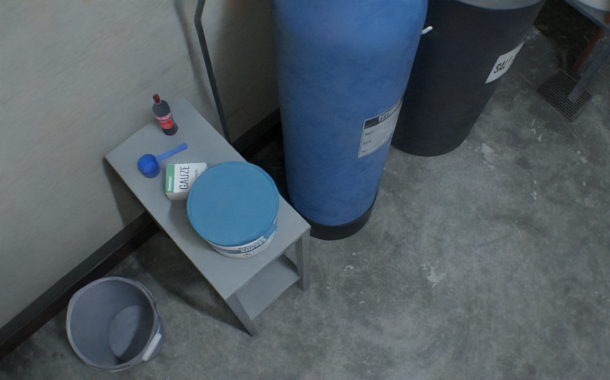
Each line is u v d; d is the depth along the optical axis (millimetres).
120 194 1523
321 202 1554
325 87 1016
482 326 1709
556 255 1807
